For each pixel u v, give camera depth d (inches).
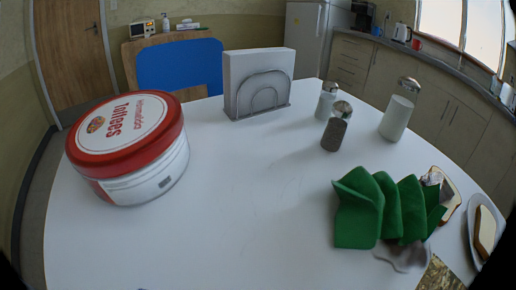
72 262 2.65
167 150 7.18
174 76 28.38
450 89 25.19
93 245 4.04
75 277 2.07
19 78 23.69
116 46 53.62
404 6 43.00
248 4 72.50
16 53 19.55
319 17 57.89
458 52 26.68
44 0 23.44
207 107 15.02
